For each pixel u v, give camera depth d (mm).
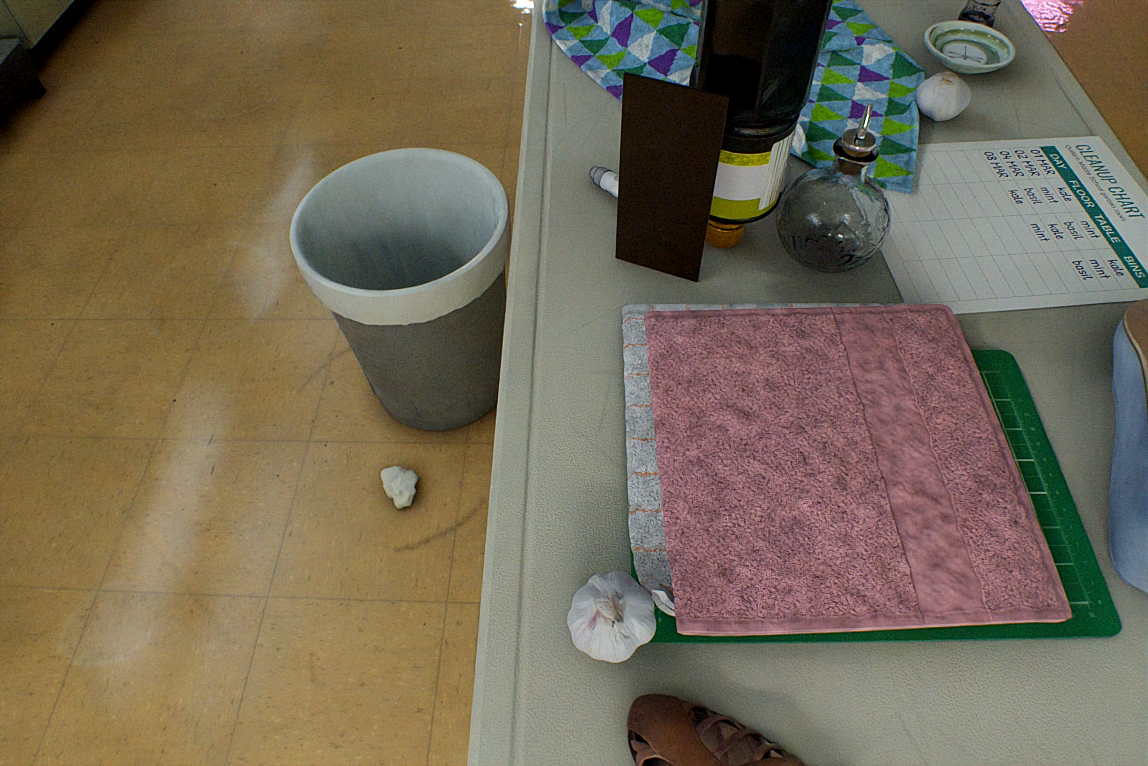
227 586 1229
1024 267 609
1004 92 761
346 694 1123
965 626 435
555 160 707
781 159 540
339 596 1216
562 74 794
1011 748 397
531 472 510
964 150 702
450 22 2295
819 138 711
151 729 1095
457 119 1987
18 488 1348
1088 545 462
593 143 721
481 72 2120
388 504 1314
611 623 404
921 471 479
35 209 1823
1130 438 471
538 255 633
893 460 484
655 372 532
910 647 432
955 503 465
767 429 501
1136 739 396
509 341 577
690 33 783
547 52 821
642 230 589
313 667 1148
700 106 482
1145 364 482
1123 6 2302
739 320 561
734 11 449
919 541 450
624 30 802
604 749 404
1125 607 440
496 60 2156
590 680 426
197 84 2134
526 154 713
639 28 793
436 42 2226
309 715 1106
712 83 492
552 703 419
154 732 1093
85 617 1200
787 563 445
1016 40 822
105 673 1146
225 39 2282
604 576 428
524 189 683
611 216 658
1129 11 2283
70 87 2155
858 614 425
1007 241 627
